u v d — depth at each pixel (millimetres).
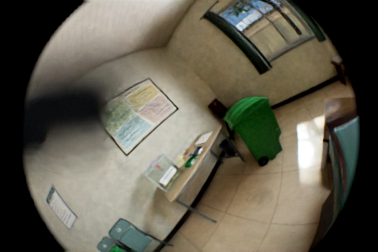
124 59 1421
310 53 464
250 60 1368
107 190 905
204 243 763
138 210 1029
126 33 950
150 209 1114
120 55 1337
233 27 1068
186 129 1755
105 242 528
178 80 1966
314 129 676
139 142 1291
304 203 368
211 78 2213
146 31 1216
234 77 1889
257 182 1027
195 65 2171
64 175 572
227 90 2204
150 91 1567
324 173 323
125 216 906
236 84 1975
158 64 1812
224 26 1134
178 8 967
